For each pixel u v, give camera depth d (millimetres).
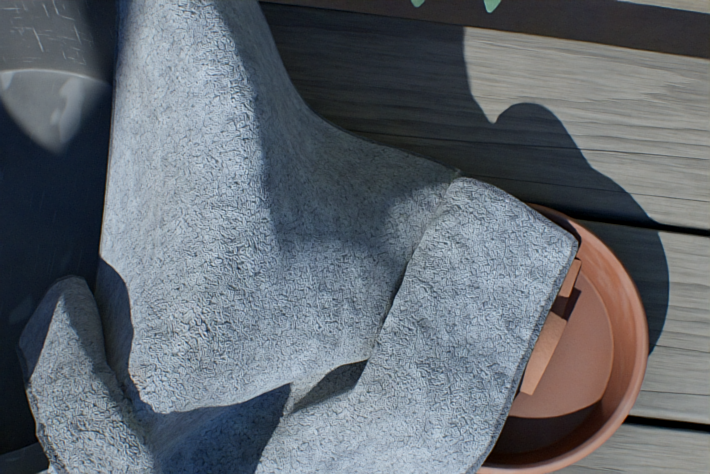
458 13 769
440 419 535
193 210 470
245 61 486
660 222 609
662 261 601
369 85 626
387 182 553
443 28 635
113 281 538
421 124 620
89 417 439
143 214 512
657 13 732
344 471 545
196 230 465
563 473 572
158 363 449
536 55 631
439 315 542
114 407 438
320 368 524
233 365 470
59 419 444
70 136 613
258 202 469
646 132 620
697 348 588
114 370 464
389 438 534
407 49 632
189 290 458
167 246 477
